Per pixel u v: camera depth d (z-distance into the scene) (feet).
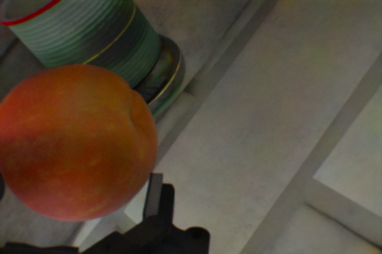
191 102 1.735
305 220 1.281
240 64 1.674
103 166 0.833
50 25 1.129
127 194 0.891
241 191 1.431
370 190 1.225
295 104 1.474
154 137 0.945
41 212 0.889
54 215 0.883
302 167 1.370
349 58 1.448
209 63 1.775
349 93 1.399
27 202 0.871
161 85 1.273
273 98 1.529
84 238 1.701
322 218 1.260
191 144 1.622
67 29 1.141
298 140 1.409
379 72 1.382
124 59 1.223
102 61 1.202
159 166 1.654
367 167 1.258
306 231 1.265
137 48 1.239
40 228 1.595
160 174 0.918
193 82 1.783
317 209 1.286
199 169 1.554
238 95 1.612
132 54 1.232
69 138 0.816
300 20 1.622
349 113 1.371
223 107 1.623
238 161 1.487
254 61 1.646
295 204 1.327
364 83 1.391
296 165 1.377
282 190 1.368
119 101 0.875
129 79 1.248
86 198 0.843
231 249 1.360
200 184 1.523
